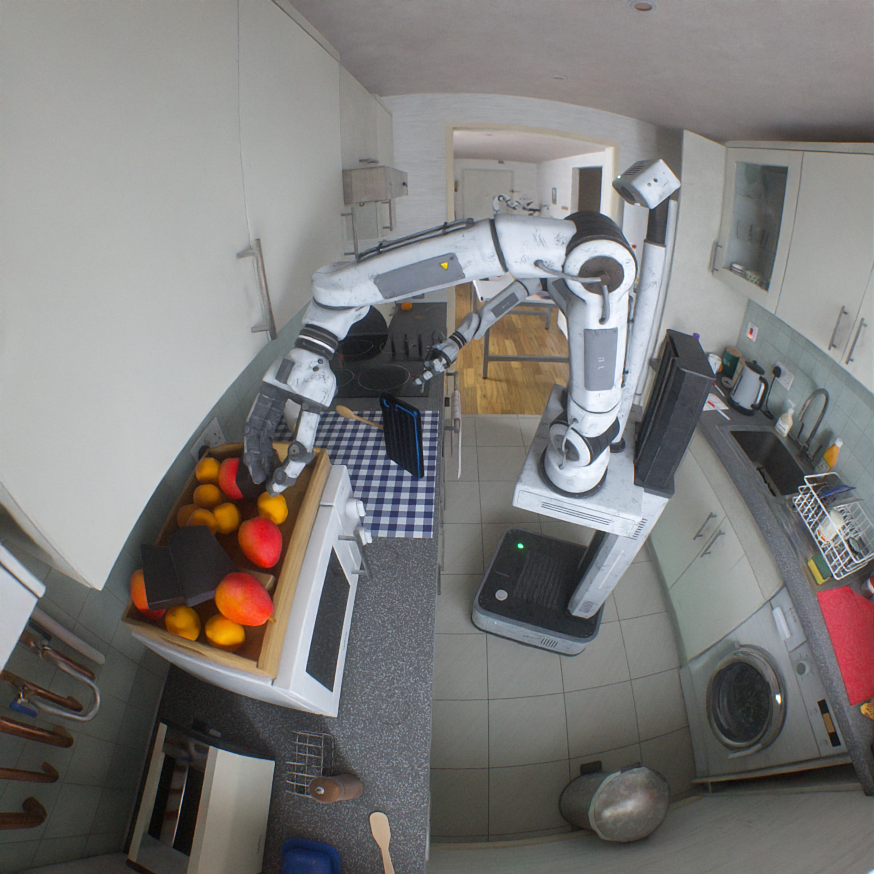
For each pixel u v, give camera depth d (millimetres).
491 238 384
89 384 213
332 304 475
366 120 1008
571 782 891
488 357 3142
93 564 204
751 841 230
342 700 566
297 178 595
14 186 82
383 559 841
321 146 675
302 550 542
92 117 117
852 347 554
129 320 258
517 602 1390
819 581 592
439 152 1645
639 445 924
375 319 1838
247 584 392
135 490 280
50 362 162
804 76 278
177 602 389
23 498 135
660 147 1439
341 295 464
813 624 509
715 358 1554
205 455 674
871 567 549
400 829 350
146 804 200
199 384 401
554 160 4576
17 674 178
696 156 980
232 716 496
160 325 310
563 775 939
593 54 664
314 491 615
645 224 1476
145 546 401
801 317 801
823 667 414
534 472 887
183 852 164
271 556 493
